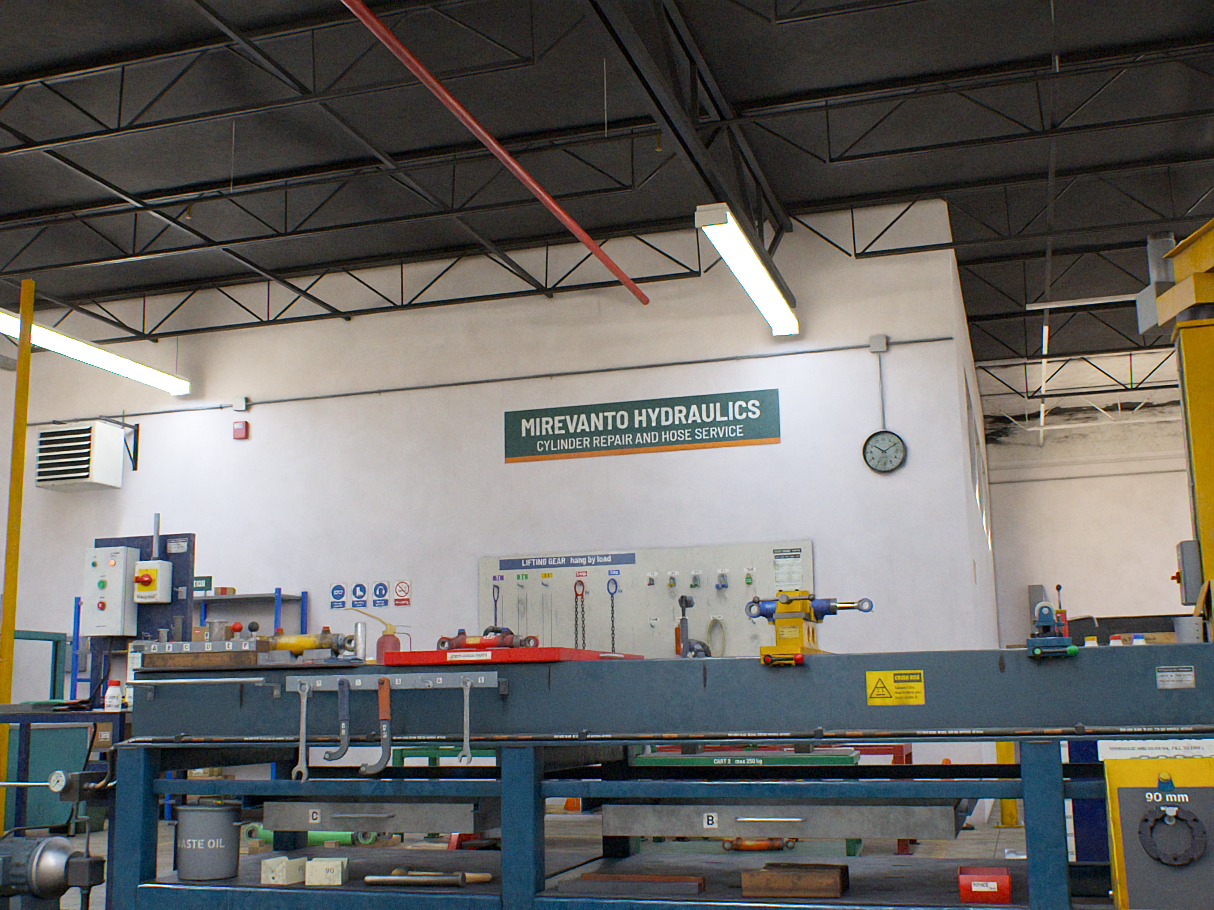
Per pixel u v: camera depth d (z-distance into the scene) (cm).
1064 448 1738.2
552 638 1018.8
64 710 474.3
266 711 412.7
